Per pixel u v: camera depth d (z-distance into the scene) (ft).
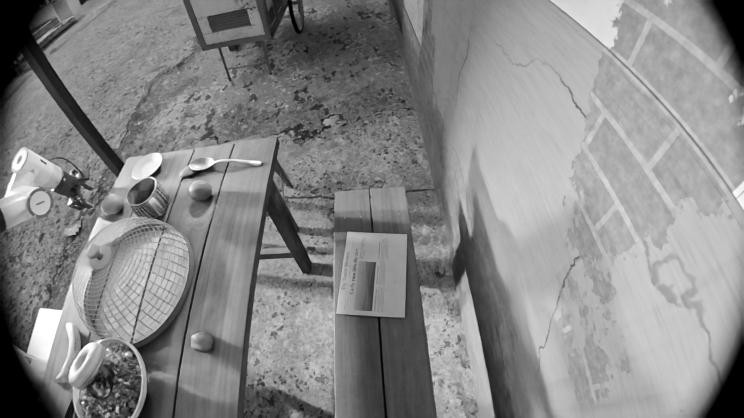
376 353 2.741
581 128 1.475
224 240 2.387
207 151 3.042
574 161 1.573
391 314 2.942
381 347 2.867
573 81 1.482
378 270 3.228
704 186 0.772
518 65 2.083
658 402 0.911
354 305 3.009
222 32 7.064
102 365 1.519
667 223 0.955
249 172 2.826
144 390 1.528
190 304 2.066
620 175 1.217
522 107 2.119
